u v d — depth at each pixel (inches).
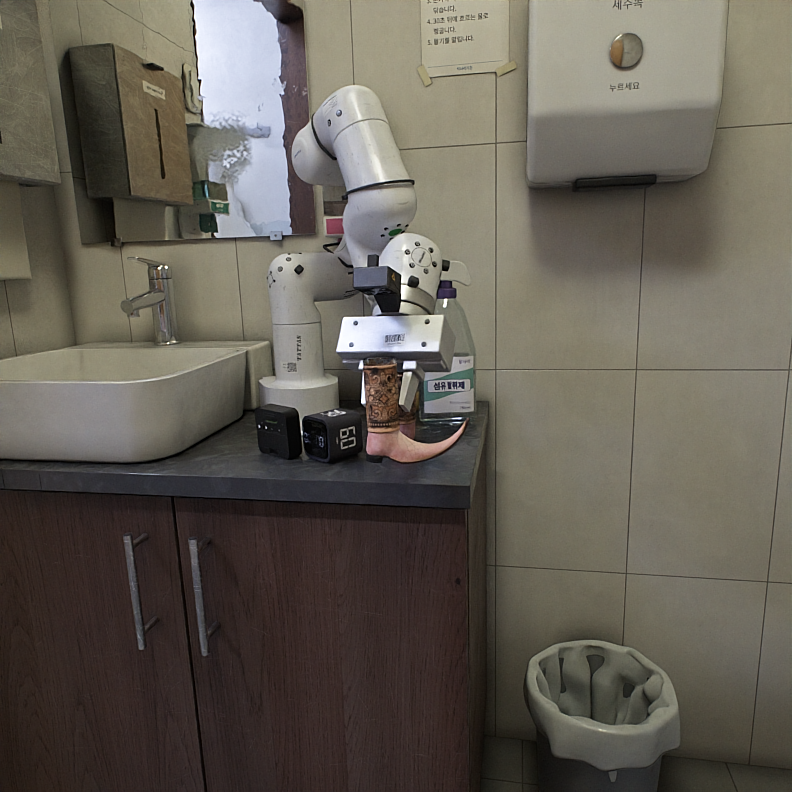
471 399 39.97
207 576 34.36
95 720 38.13
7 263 43.82
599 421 46.04
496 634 51.31
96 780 39.17
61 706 38.40
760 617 46.90
